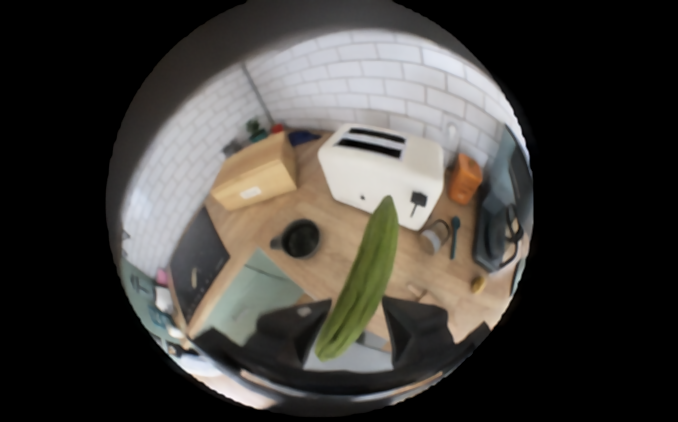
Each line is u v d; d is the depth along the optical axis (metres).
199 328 0.305
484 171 0.263
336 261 0.369
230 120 0.707
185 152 0.552
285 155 0.505
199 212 0.705
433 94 0.253
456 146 0.322
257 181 0.491
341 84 0.449
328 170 0.357
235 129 0.766
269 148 0.501
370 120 0.526
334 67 0.388
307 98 0.610
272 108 0.820
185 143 0.529
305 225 0.439
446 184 0.380
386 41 0.185
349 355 0.240
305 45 0.326
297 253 0.405
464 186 0.273
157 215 0.474
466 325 0.103
